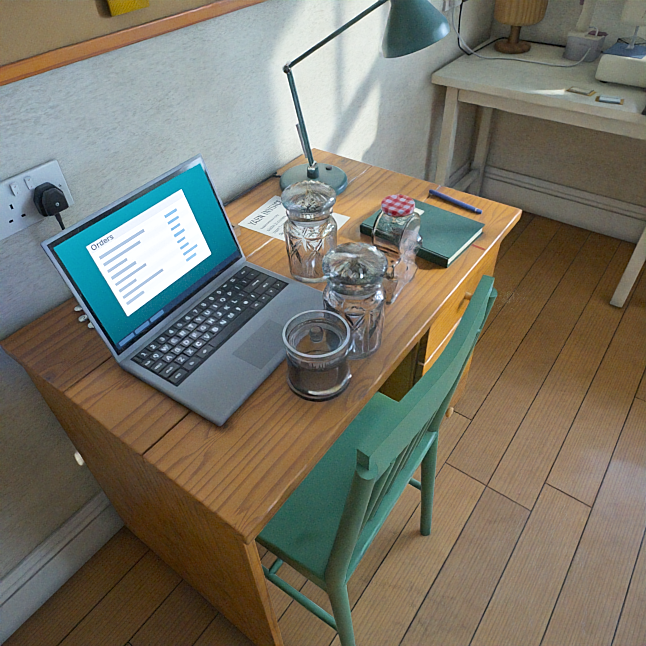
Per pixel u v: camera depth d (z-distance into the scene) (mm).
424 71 1847
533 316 1982
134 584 1315
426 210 1143
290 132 1378
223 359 846
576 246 2300
